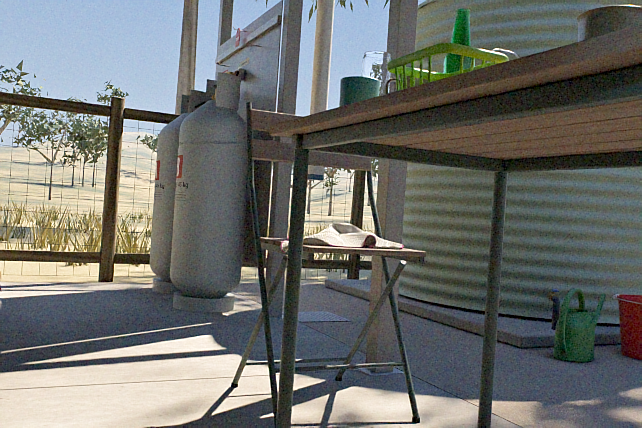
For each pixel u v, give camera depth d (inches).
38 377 73.51
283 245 63.17
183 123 127.85
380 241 68.47
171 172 146.04
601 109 32.35
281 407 51.37
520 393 80.96
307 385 77.83
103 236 160.47
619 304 111.48
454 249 137.12
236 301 142.98
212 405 67.55
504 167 60.22
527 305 128.77
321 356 94.03
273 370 62.05
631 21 29.09
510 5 132.16
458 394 78.52
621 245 127.33
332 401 71.91
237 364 85.86
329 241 61.82
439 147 54.00
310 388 76.59
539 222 128.71
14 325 101.23
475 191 134.96
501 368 94.32
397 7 86.11
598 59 22.98
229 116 126.99
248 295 154.36
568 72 25.18
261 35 135.96
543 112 27.86
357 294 164.47
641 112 32.42
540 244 127.96
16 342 89.88
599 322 126.51
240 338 102.99
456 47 35.49
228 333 106.39
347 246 62.44
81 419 60.63
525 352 107.51
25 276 167.15
